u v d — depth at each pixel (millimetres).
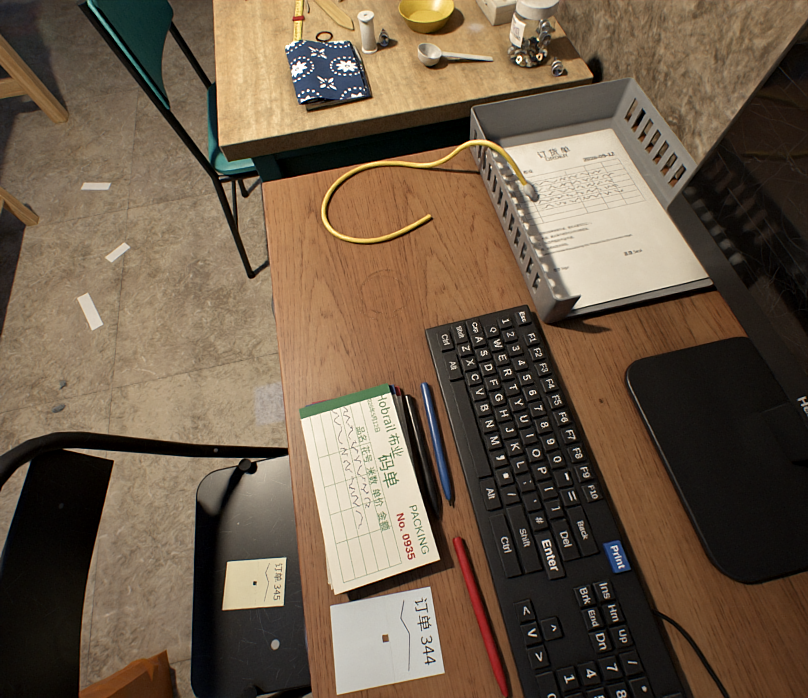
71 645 482
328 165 777
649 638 356
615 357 485
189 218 1593
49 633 459
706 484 413
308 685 603
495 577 386
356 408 448
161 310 1421
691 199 425
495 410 445
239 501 714
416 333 508
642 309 510
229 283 1458
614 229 556
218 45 728
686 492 411
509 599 378
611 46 687
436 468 439
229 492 721
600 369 479
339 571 383
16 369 1346
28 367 1348
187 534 1117
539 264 467
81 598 510
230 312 1408
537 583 381
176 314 1412
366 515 402
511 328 488
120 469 1197
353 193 609
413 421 451
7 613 420
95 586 1072
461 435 442
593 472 415
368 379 485
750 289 382
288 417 469
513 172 606
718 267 412
